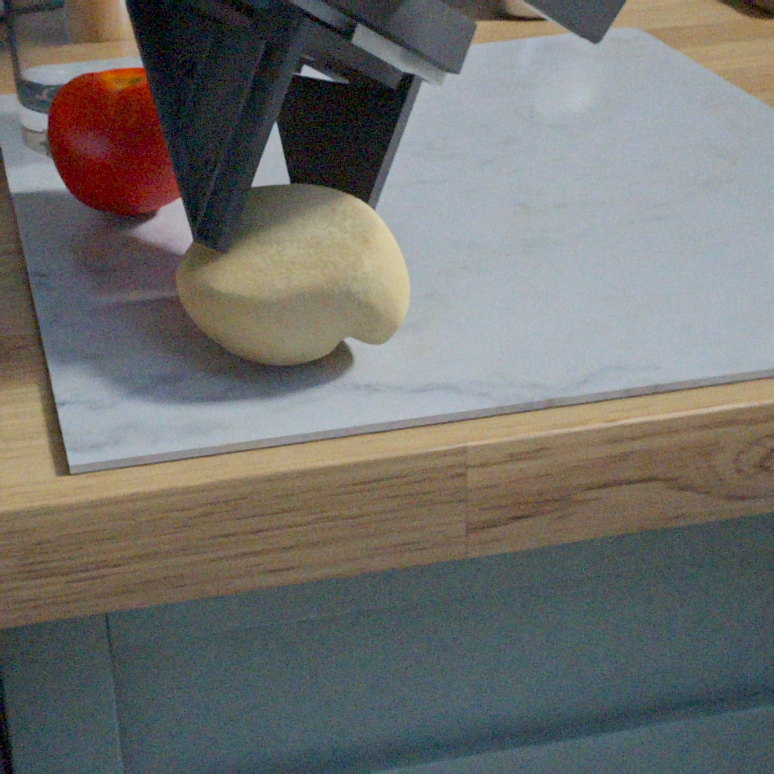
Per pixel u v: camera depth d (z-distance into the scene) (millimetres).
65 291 620
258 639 579
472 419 519
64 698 565
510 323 572
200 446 506
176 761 594
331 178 597
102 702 568
